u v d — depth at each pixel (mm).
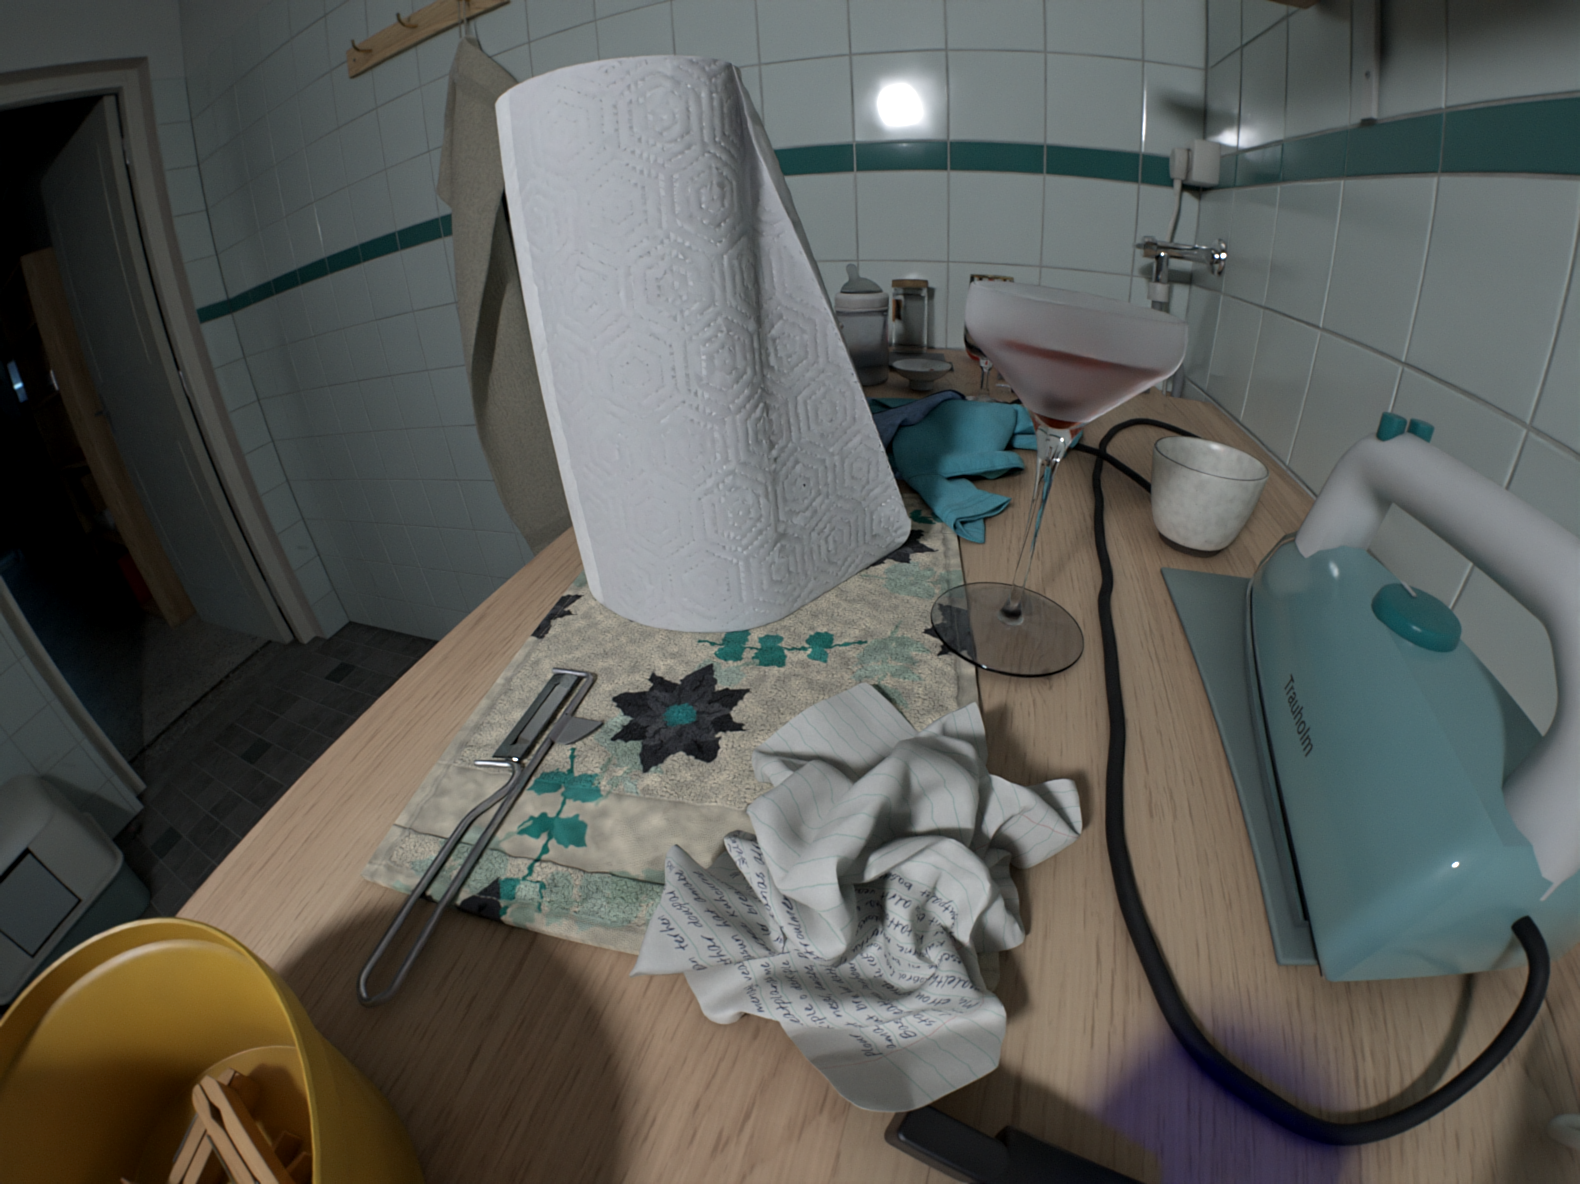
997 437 514
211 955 114
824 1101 143
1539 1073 84
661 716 277
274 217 1127
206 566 1802
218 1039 125
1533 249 172
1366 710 165
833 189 876
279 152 1015
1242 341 624
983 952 175
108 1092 88
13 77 451
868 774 159
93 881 812
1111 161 732
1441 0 166
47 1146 58
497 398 1149
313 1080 86
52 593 2550
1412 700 150
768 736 264
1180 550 384
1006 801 186
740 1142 133
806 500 325
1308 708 198
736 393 274
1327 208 393
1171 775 232
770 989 161
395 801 238
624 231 225
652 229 227
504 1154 125
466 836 219
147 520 1862
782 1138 134
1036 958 175
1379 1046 119
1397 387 333
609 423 273
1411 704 149
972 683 285
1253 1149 108
